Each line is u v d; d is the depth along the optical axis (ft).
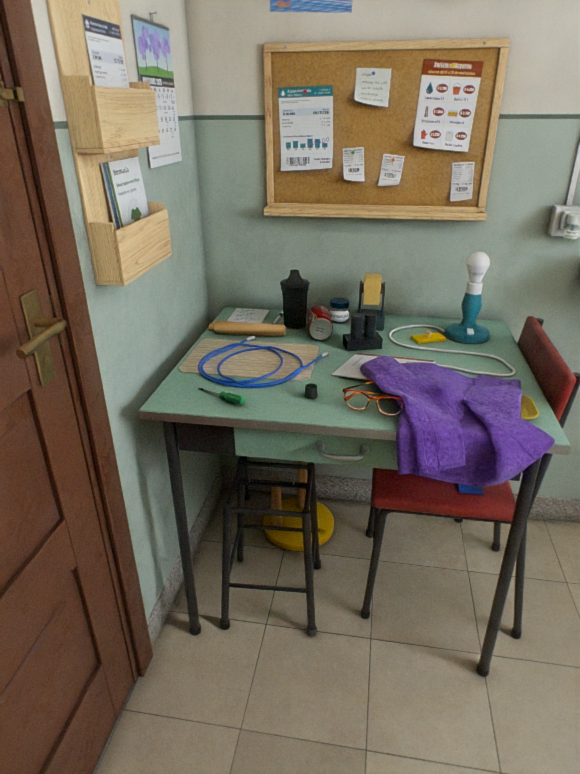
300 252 5.448
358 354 4.639
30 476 2.998
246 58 4.747
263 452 3.959
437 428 3.496
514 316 5.390
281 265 5.541
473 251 5.172
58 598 3.407
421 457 3.508
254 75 4.797
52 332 2.727
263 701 4.462
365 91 4.680
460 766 4.015
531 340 4.574
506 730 4.245
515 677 4.638
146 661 4.689
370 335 4.726
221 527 6.312
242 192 5.274
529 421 3.666
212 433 3.969
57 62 2.940
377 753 4.099
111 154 3.543
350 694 4.511
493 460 3.522
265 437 3.896
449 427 3.515
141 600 4.486
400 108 4.706
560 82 4.456
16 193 2.698
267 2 4.535
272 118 4.908
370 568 4.892
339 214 5.025
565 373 3.784
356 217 5.012
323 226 5.295
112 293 3.741
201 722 4.312
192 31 4.721
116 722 4.315
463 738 4.193
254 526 5.538
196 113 5.017
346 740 4.184
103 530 3.839
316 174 5.063
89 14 3.178
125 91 3.308
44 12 2.814
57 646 3.393
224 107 4.955
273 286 5.658
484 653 4.535
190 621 4.956
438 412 3.656
